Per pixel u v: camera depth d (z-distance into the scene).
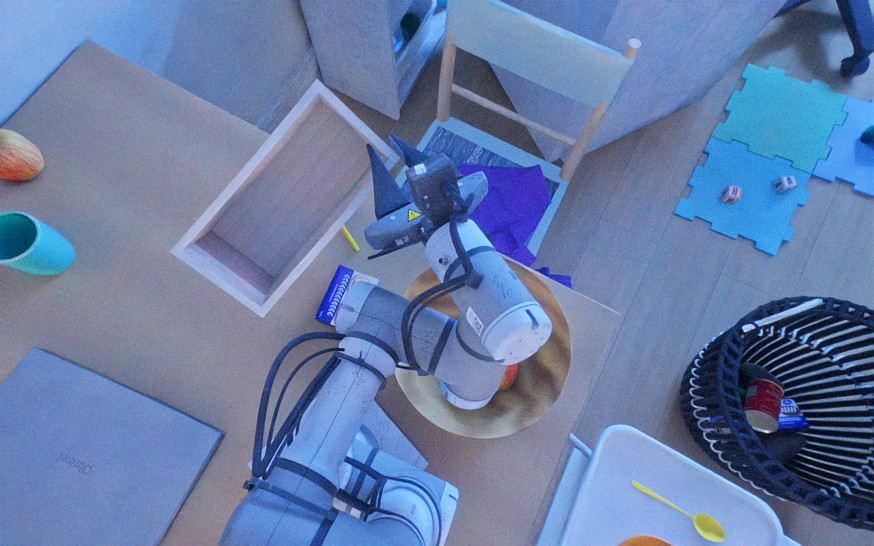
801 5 2.040
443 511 0.661
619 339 1.678
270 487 0.452
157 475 0.846
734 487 0.842
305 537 0.441
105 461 0.853
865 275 1.743
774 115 1.901
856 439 1.603
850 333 1.390
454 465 0.870
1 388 0.887
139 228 0.992
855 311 1.316
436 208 0.530
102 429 0.867
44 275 0.943
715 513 0.844
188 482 0.843
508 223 1.292
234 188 0.638
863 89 1.936
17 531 0.829
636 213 1.807
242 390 0.905
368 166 0.801
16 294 0.955
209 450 0.856
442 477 0.864
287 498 0.451
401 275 0.966
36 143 1.040
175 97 1.074
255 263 0.804
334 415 0.505
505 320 0.475
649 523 0.838
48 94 1.071
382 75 1.719
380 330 0.548
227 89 1.544
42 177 1.020
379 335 0.545
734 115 1.903
